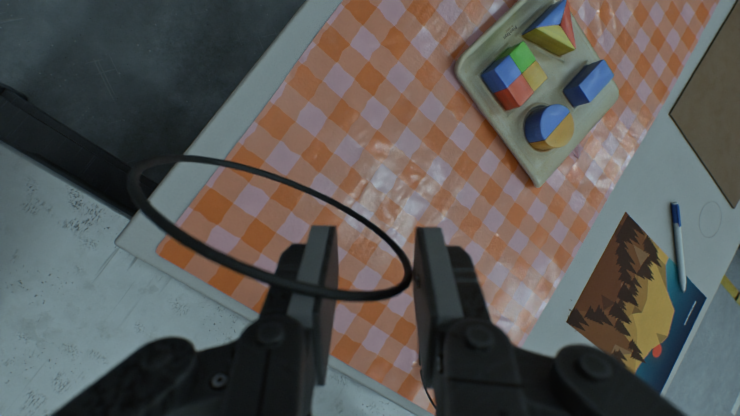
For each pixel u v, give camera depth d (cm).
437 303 8.6
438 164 45.0
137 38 101.7
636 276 59.4
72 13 96.3
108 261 39.4
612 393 6.6
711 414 212.7
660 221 60.6
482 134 47.0
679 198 61.9
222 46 109.3
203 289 36.8
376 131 42.0
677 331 64.2
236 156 36.9
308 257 9.9
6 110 81.4
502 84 43.6
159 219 8.5
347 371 43.0
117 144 101.8
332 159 40.4
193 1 105.8
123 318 40.3
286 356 7.2
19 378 37.4
